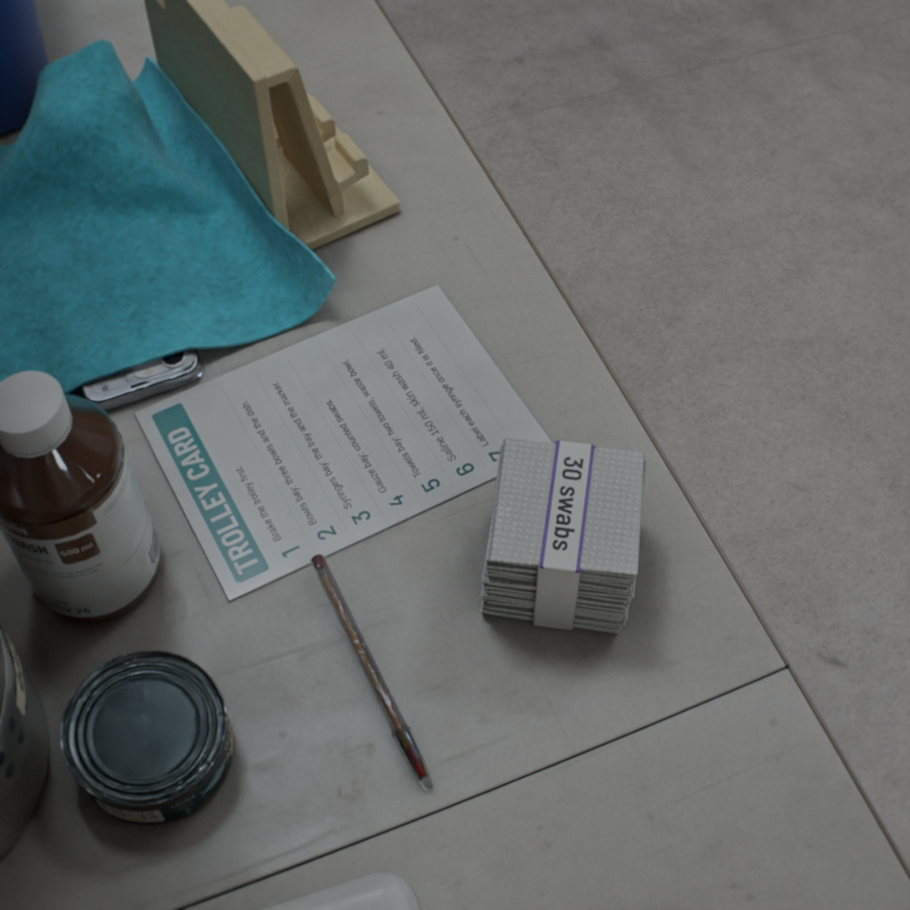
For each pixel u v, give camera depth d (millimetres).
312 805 677
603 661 720
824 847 659
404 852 662
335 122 958
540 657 722
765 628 730
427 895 650
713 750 690
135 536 700
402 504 774
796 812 670
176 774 653
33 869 657
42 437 622
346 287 869
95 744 663
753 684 711
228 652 725
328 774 686
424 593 744
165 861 660
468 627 732
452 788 681
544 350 838
